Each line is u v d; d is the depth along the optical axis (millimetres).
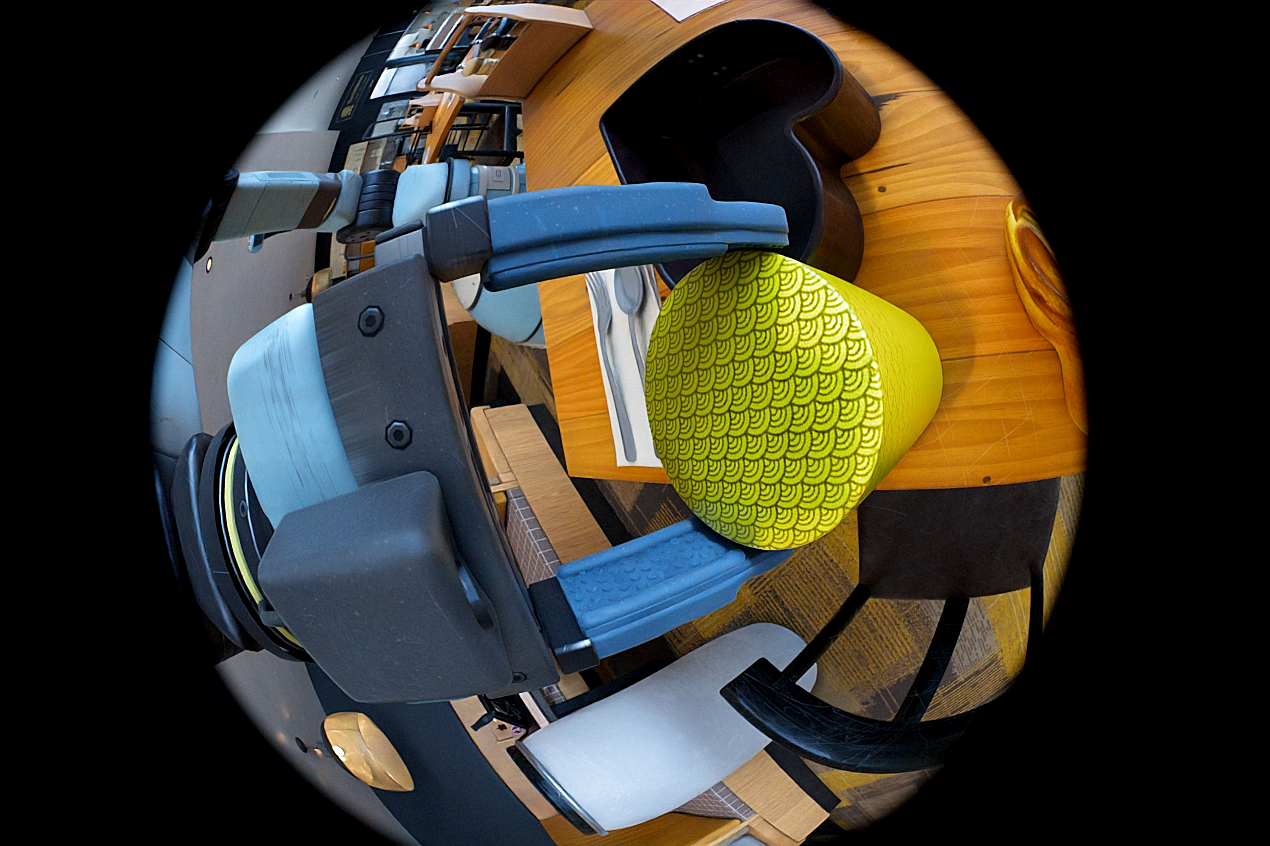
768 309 84
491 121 2609
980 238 97
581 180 396
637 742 707
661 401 121
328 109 2366
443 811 1271
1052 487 151
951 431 153
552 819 1492
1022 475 101
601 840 895
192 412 64
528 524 1669
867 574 459
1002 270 89
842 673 919
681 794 598
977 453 137
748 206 74
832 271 174
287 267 3362
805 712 293
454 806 1390
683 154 270
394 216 534
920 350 110
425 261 52
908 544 397
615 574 111
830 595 982
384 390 51
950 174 92
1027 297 70
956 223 110
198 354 892
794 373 82
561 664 90
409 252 54
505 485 1788
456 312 2766
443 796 1449
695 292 102
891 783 464
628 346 378
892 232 157
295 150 1617
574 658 91
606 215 64
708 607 105
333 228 447
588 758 655
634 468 411
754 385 92
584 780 590
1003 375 112
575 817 491
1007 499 244
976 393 134
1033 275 52
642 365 351
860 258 179
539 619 101
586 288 426
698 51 152
